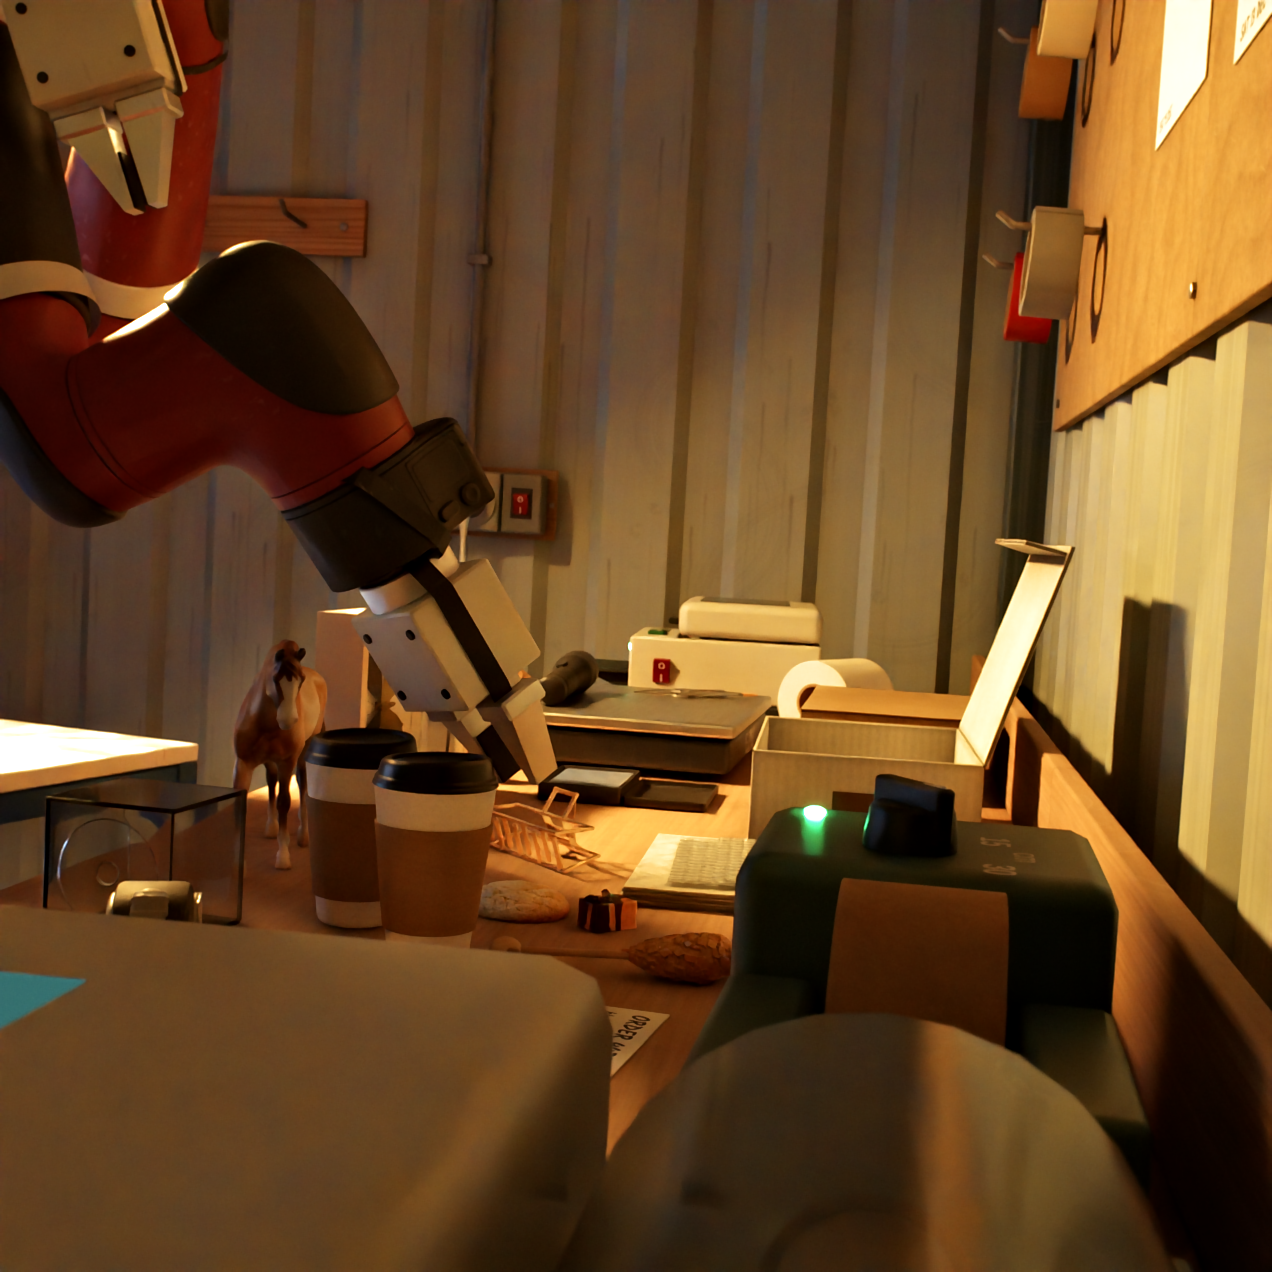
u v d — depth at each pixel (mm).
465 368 2395
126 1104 275
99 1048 302
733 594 2341
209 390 833
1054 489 2109
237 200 2398
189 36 1116
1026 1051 507
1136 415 1418
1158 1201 608
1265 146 901
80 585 2499
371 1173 252
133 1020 320
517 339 2365
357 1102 282
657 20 2310
